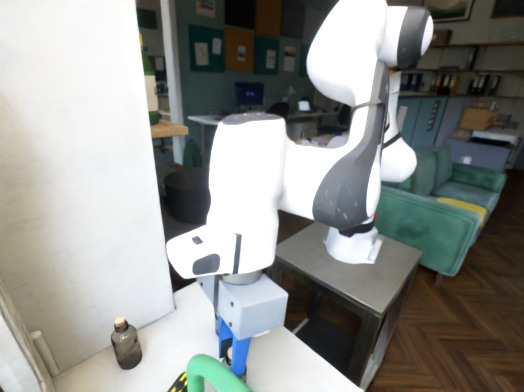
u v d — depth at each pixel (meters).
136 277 0.476
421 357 1.357
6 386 0.279
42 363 0.349
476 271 2.013
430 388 1.215
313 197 0.316
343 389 0.424
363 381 1.093
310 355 0.477
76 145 0.347
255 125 0.273
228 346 0.396
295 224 2.596
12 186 0.315
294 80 5.326
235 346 0.345
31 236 0.345
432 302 1.710
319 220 0.333
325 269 0.829
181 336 0.503
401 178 0.708
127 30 0.343
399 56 0.499
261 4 4.203
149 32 6.426
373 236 0.869
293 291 1.770
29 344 0.312
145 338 0.496
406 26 0.468
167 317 0.542
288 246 0.938
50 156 0.331
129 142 0.392
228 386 0.226
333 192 0.296
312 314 1.364
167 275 0.524
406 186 1.893
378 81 0.352
